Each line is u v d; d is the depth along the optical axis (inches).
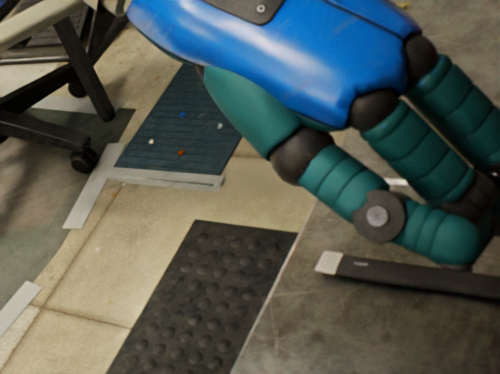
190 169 71.79
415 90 11.12
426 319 13.85
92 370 60.41
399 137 10.86
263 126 11.74
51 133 76.89
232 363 55.78
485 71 17.44
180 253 65.13
